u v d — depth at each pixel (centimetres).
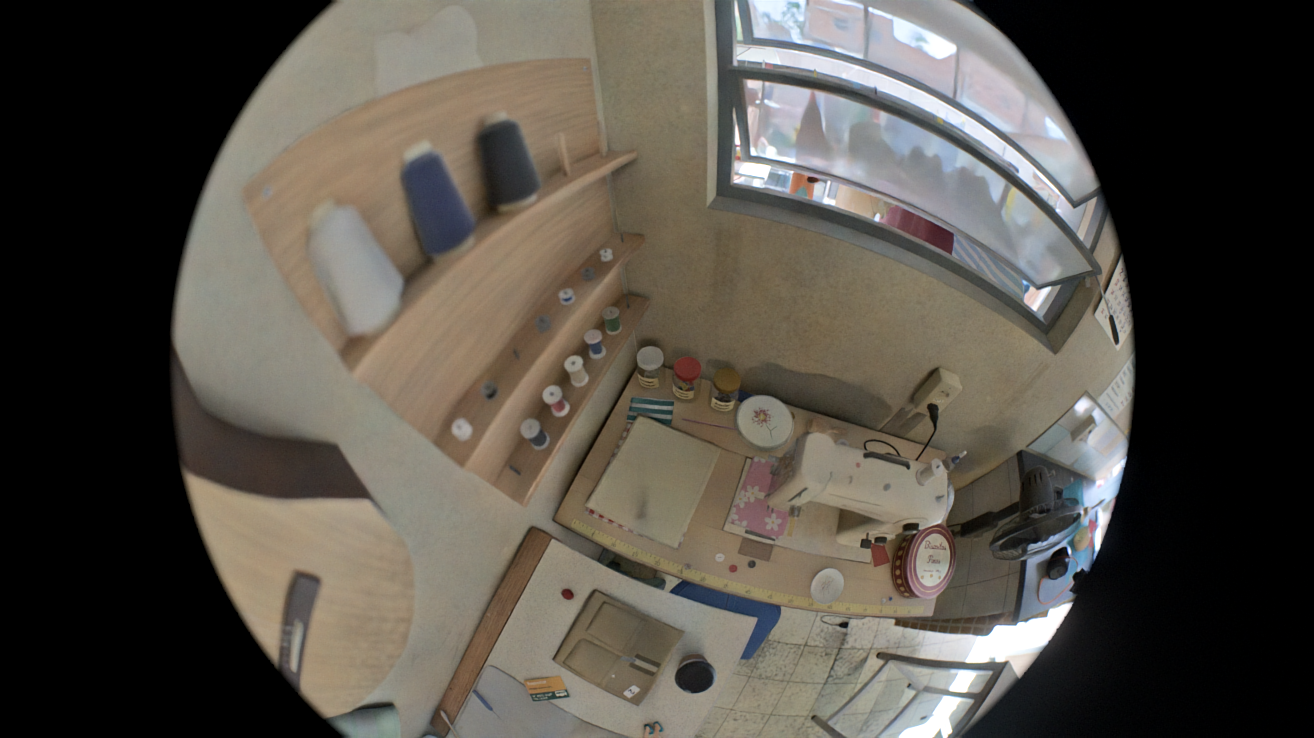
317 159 7.5
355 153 10.5
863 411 65.0
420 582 26.6
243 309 5.7
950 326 37.4
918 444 60.7
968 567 41.9
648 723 26.5
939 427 54.6
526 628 40.1
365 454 20.0
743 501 59.7
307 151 6.3
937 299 36.1
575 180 29.8
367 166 12.2
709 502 60.5
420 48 9.5
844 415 69.4
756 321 60.7
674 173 43.6
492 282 31.1
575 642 38.0
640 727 25.8
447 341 27.3
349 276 11.7
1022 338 26.3
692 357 71.8
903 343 46.3
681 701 29.9
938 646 49.2
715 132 39.4
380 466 21.9
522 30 17.1
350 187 11.6
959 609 34.1
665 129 37.8
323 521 9.3
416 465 27.0
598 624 40.0
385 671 9.5
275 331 9.3
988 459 49.8
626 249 48.3
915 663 38.1
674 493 62.1
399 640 13.3
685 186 44.8
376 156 12.5
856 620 79.7
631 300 62.9
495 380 32.7
